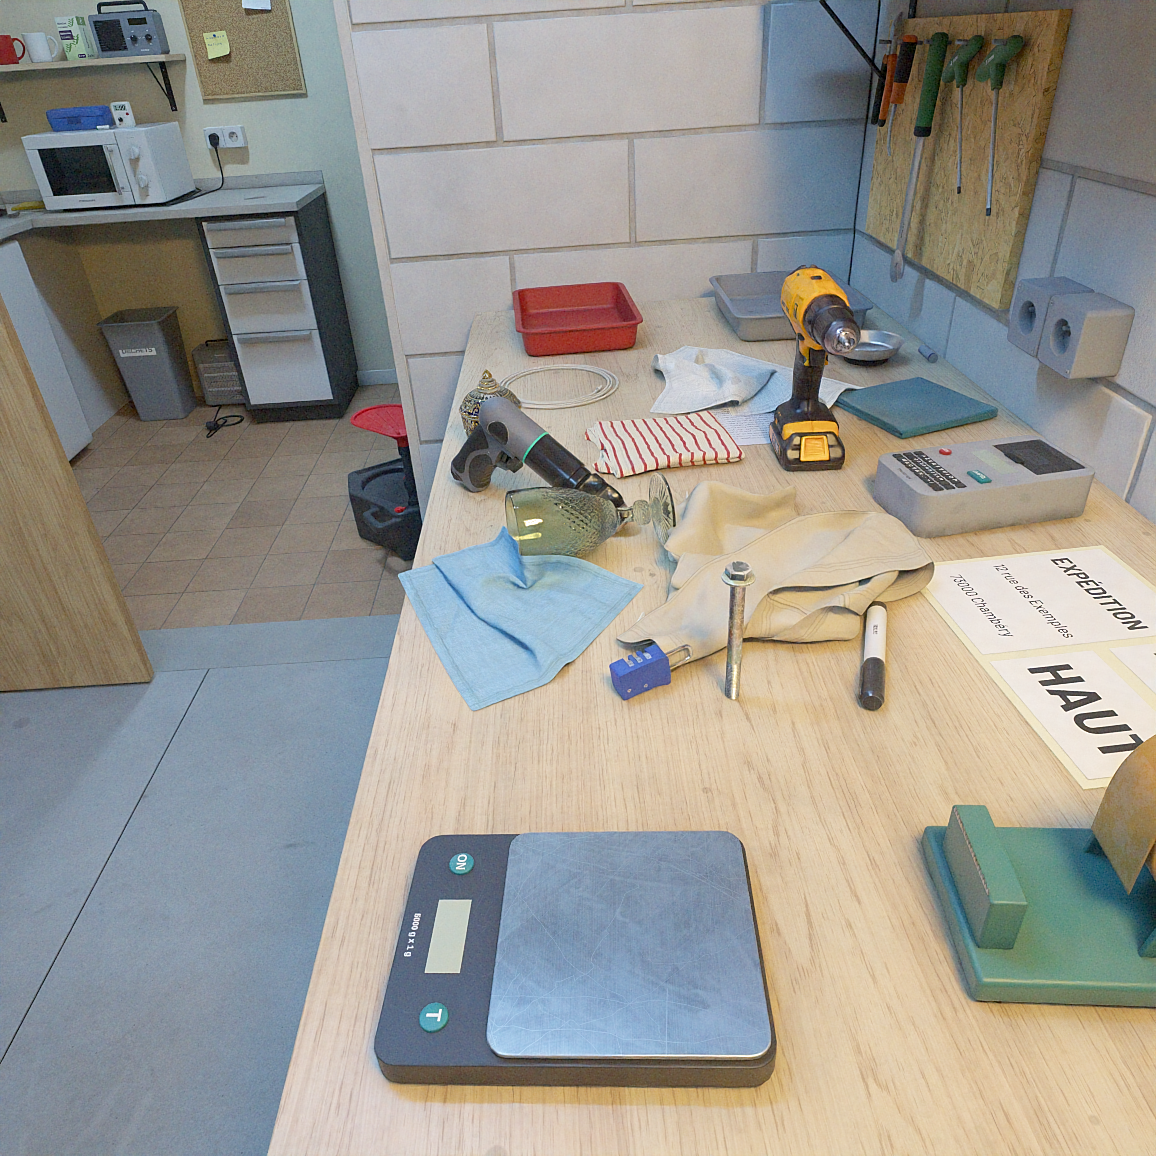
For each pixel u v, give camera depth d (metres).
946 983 0.480
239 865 1.704
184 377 3.868
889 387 1.221
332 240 3.764
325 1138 0.429
